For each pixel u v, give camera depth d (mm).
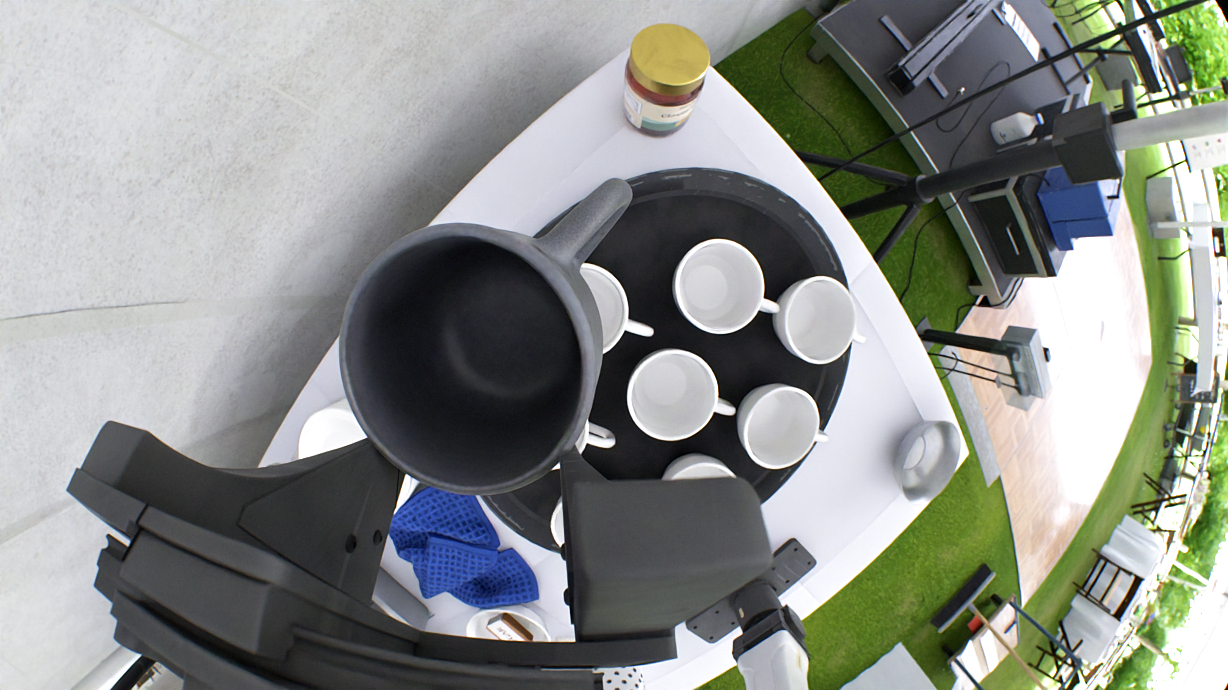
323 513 85
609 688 422
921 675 1106
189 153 172
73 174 76
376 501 115
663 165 394
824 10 983
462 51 357
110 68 62
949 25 702
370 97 310
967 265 1120
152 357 257
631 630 65
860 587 1306
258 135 227
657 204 395
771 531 452
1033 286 1104
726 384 421
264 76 186
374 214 493
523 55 440
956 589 1333
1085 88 715
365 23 225
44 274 80
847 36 836
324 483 87
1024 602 1397
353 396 113
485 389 189
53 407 123
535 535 437
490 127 550
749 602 420
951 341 931
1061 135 213
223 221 256
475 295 182
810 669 1399
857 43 838
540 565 463
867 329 414
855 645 1357
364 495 108
